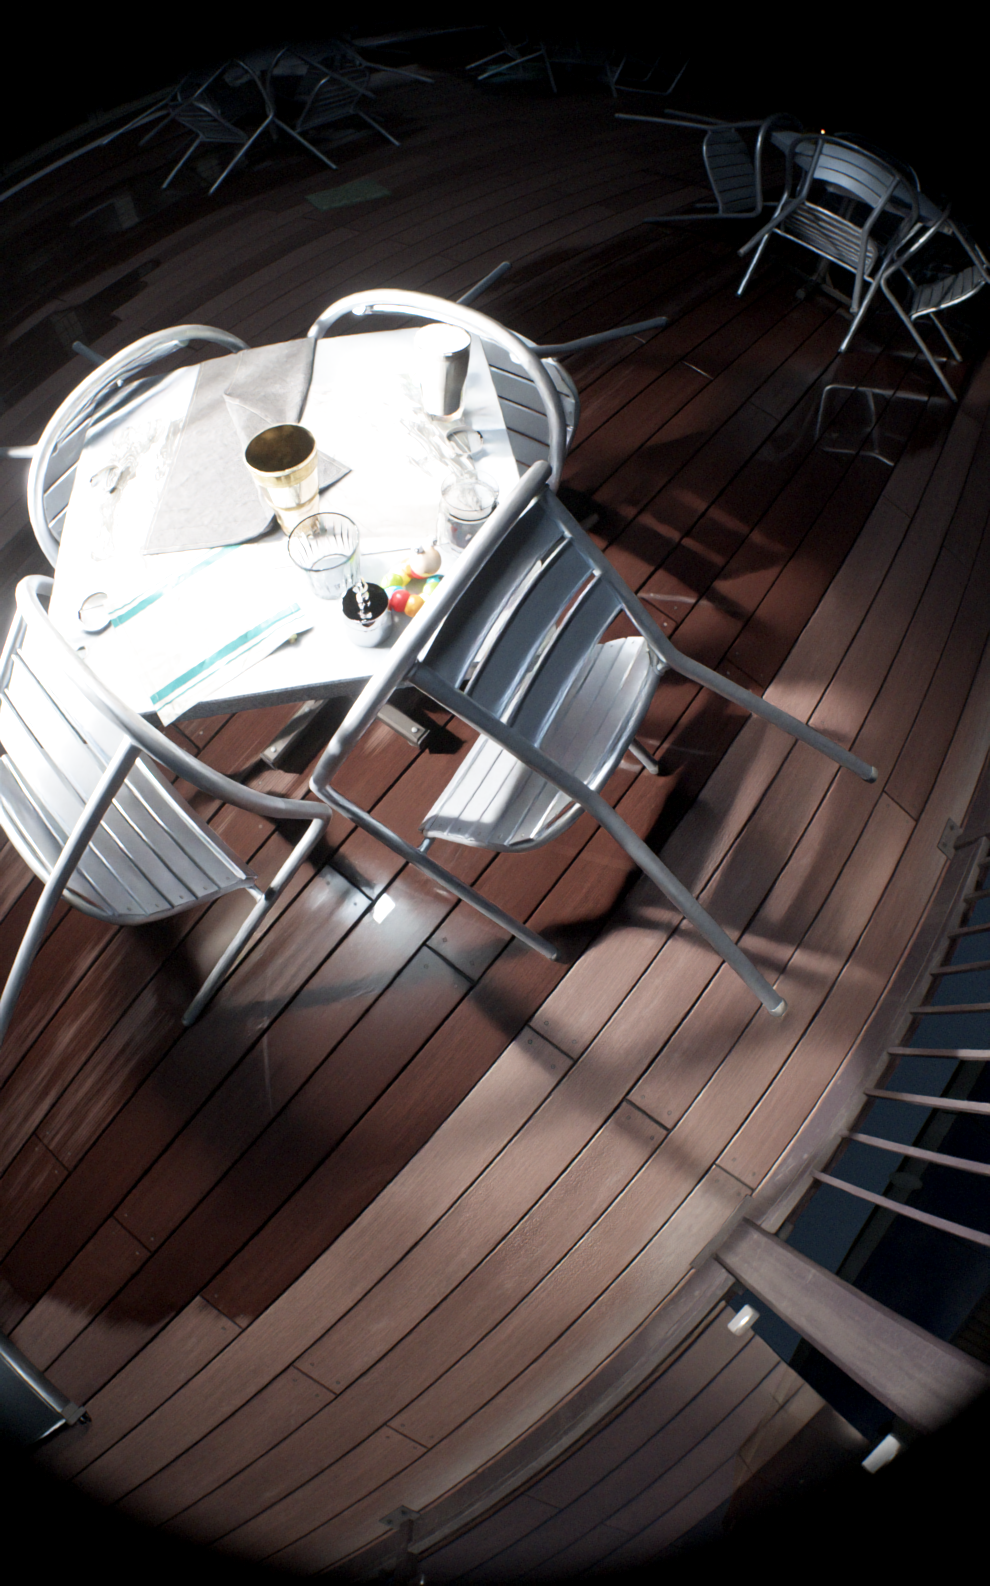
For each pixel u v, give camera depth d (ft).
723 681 3.129
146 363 3.378
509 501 2.463
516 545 2.620
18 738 2.699
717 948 2.984
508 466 3.026
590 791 2.873
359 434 3.074
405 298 2.935
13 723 2.715
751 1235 3.932
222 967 4.339
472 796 3.927
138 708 2.691
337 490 2.973
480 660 2.746
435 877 4.238
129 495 2.996
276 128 8.030
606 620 2.885
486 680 2.620
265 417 3.047
